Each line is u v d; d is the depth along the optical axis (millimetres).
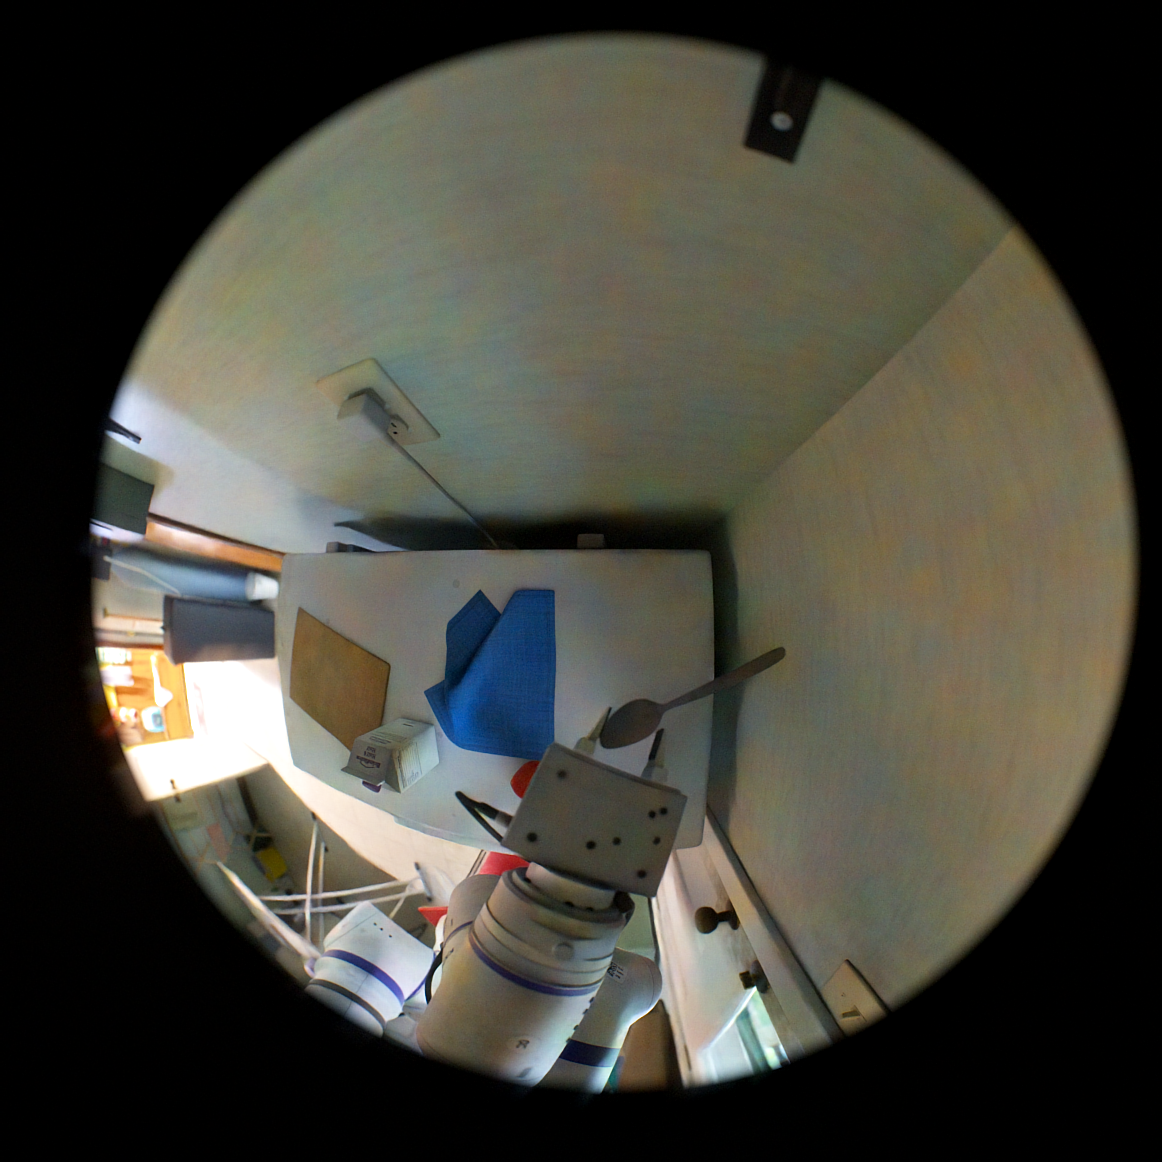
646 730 241
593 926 92
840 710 193
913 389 113
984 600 79
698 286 112
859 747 160
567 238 86
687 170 51
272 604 1189
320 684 367
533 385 193
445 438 249
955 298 53
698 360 169
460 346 146
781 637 307
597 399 214
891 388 131
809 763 217
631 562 423
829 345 132
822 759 200
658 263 101
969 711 76
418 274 88
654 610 412
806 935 108
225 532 401
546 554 423
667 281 111
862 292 86
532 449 286
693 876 507
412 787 349
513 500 423
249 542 533
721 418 232
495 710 381
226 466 169
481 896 159
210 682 999
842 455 200
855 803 143
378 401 168
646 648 403
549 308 128
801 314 116
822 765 198
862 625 182
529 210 69
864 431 169
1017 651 53
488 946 71
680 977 326
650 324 142
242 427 131
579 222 78
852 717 176
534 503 439
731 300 118
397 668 386
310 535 530
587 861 137
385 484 328
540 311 130
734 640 444
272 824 818
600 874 132
